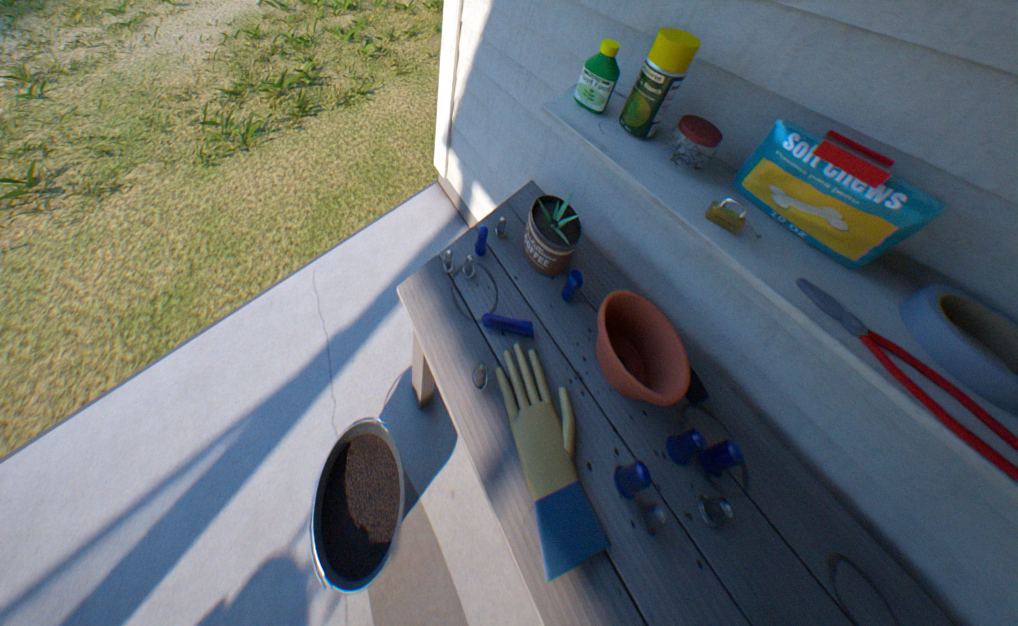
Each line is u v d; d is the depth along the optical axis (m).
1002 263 0.393
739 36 0.556
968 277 0.415
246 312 1.347
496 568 0.892
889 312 0.418
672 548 0.520
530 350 0.704
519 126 1.126
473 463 0.584
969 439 0.324
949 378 0.367
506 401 0.638
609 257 0.918
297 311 1.356
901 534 0.531
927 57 0.407
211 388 1.161
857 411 0.542
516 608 0.847
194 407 1.121
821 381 0.574
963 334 0.401
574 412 0.641
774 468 0.591
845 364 0.538
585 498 0.548
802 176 0.467
